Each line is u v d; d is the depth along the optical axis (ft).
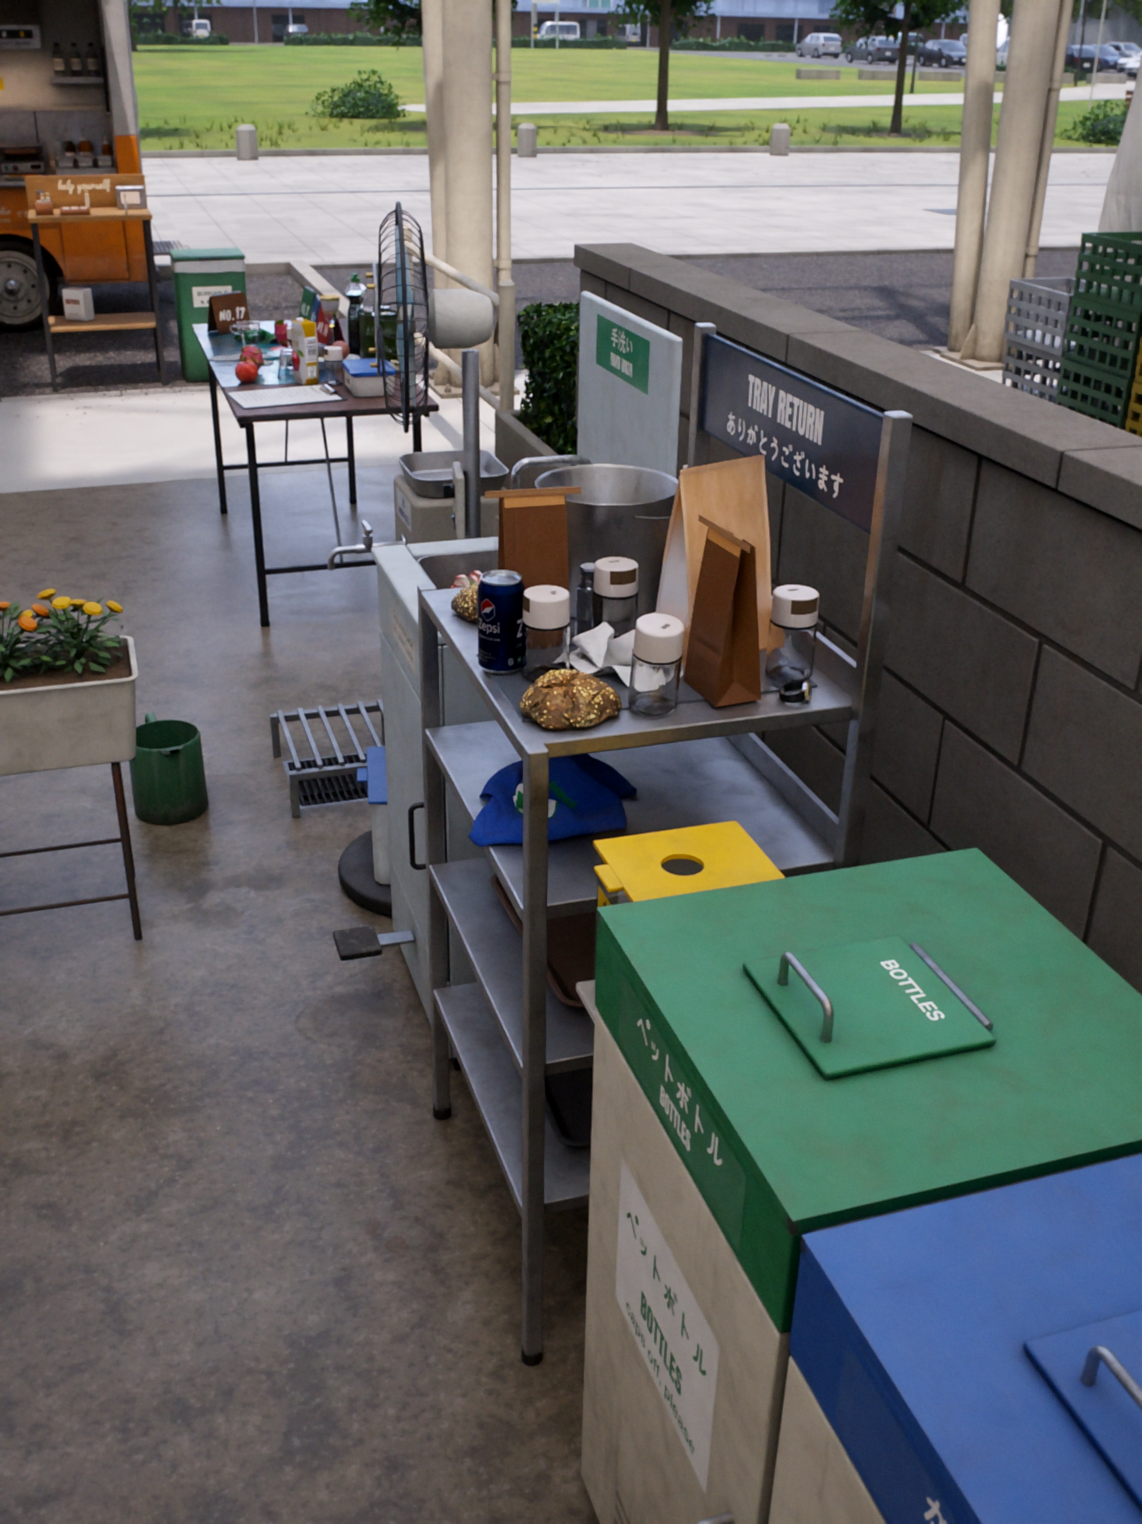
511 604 5.964
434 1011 8.133
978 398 6.875
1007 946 4.724
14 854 10.373
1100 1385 3.143
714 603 5.783
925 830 7.612
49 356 24.669
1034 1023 4.357
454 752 7.111
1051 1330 3.316
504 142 23.840
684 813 6.597
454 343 9.094
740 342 9.043
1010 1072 4.149
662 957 4.640
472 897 7.424
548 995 6.684
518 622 6.021
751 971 4.529
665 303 9.932
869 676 5.783
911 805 7.703
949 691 7.197
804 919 4.851
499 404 18.587
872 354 7.772
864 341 8.099
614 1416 5.497
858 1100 4.031
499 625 5.993
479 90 23.131
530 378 17.802
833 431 5.826
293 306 32.936
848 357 7.687
